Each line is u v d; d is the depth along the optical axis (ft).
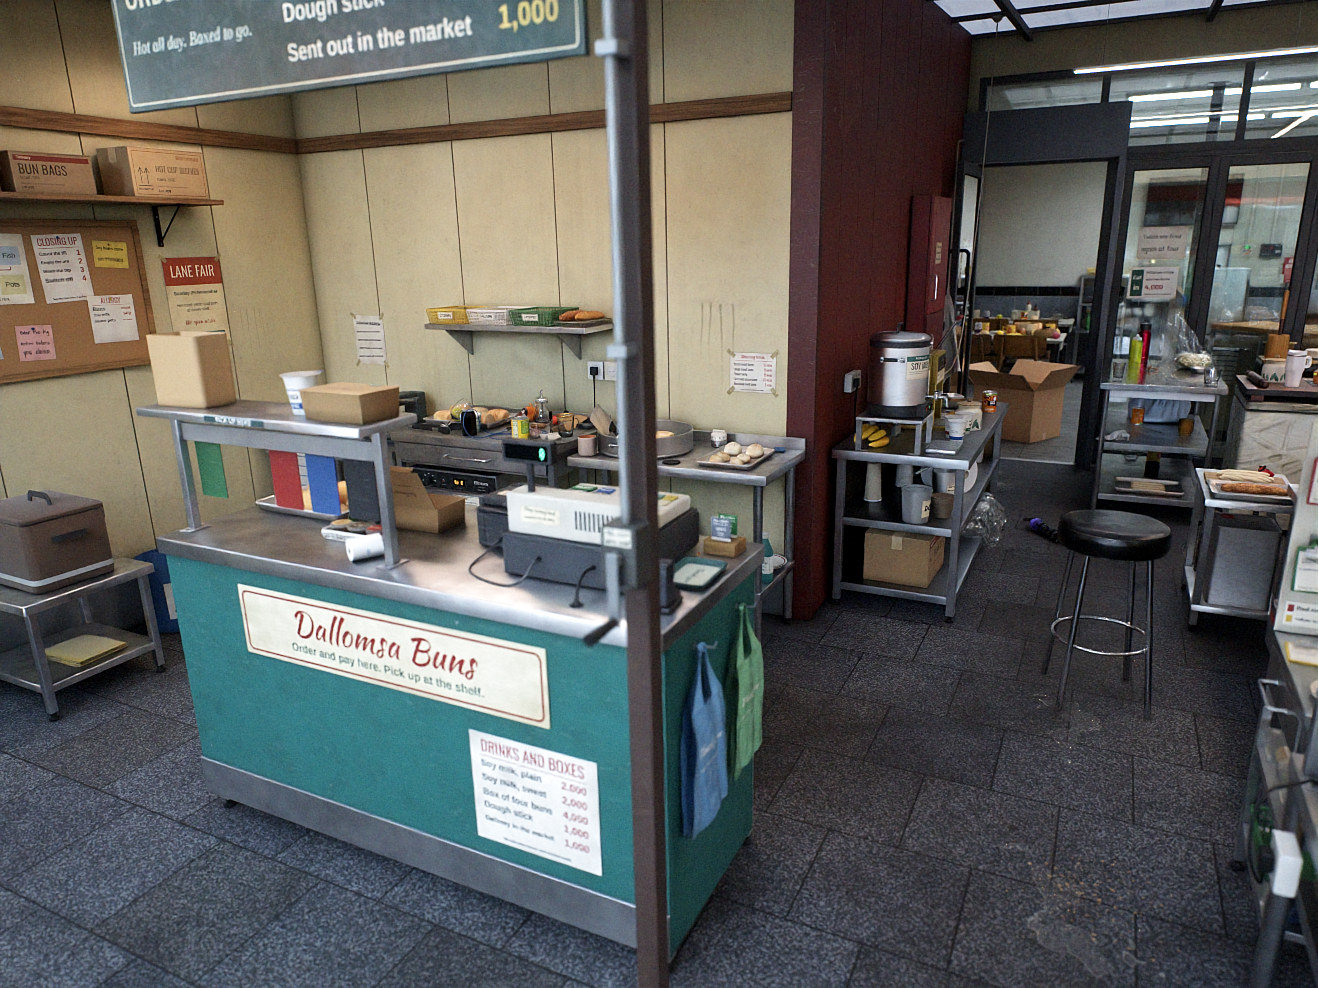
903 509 13.131
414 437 13.393
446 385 15.251
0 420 11.672
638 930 5.975
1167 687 11.145
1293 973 6.818
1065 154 19.879
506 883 7.362
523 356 14.389
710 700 6.639
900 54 14.666
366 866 8.217
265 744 8.417
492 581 6.924
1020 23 17.822
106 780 9.648
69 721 10.887
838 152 12.157
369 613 7.271
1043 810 8.813
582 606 6.453
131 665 12.336
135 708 11.165
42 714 11.067
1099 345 20.643
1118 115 19.251
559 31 5.331
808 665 11.921
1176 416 18.996
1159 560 15.471
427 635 7.035
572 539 6.793
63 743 10.398
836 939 7.243
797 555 13.111
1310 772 5.716
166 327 13.585
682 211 12.547
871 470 14.098
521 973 6.971
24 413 11.923
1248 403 16.250
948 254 18.713
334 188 15.235
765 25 11.404
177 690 11.603
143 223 13.096
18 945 7.362
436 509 8.625
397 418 7.143
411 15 5.756
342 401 6.900
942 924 7.378
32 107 11.617
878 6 13.177
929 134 17.411
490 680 6.853
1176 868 7.970
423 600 6.890
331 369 16.358
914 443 13.432
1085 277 33.092
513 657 6.684
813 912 7.539
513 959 7.109
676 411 13.404
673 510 7.222
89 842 8.635
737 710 7.232
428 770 7.474
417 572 7.205
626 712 6.359
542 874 7.147
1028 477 20.958
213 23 6.515
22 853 8.496
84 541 11.120
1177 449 17.099
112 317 12.787
